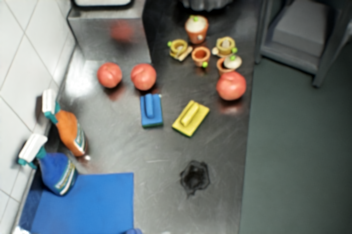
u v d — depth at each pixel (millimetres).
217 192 1002
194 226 977
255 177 1842
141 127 1157
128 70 1274
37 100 1076
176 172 1059
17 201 1031
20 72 977
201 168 1045
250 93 1113
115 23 1131
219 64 1139
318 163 1795
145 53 1226
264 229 1721
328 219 1671
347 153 1781
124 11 1113
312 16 1892
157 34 1315
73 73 1254
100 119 1210
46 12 1072
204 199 1002
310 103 1945
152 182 1063
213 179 1021
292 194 1760
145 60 1260
